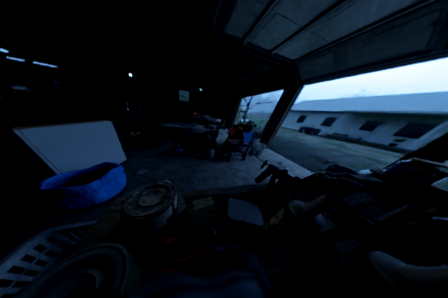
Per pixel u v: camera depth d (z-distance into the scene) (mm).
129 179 1116
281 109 2404
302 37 1274
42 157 709
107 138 1140
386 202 464
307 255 237
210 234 241
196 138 2687
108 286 116
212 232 246
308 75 1843
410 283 98
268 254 233
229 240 249
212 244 223
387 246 181
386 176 640
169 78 5047
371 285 110
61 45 2716
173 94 5747
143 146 1975
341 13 948
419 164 762
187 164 1572
